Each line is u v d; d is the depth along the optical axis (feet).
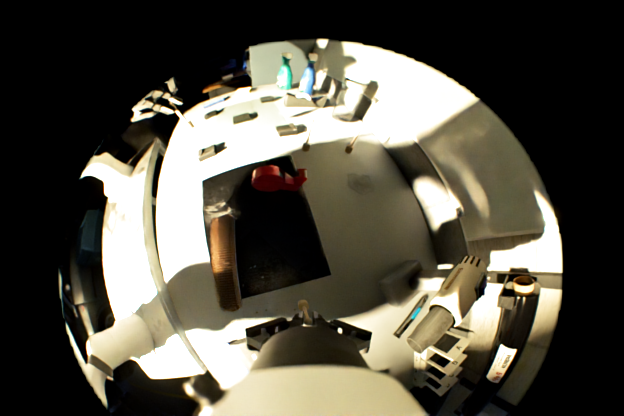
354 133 1.004
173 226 0.819
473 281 0.420
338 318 1.019
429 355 1.006
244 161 0.882
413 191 1.102
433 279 0.715
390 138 0.913
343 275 1.014
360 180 1.017
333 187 0.988
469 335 0.819
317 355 0.175
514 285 0.268
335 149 0.981
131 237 0.731
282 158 0.924
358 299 1.036
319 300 0.996
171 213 0.807
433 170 0.750
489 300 0.604
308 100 0.795
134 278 0.760
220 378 0.899
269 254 0.941
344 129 0.988
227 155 0.853
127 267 0.733
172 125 2.485
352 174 1.007
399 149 0.925
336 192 0.992
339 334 0.278
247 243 0.919
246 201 0.905
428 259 1.133
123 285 0.719
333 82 0.661
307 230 0.971
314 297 0.991
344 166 0.996
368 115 0.874
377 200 1.041
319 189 0.974
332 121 0.968
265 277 0.942
